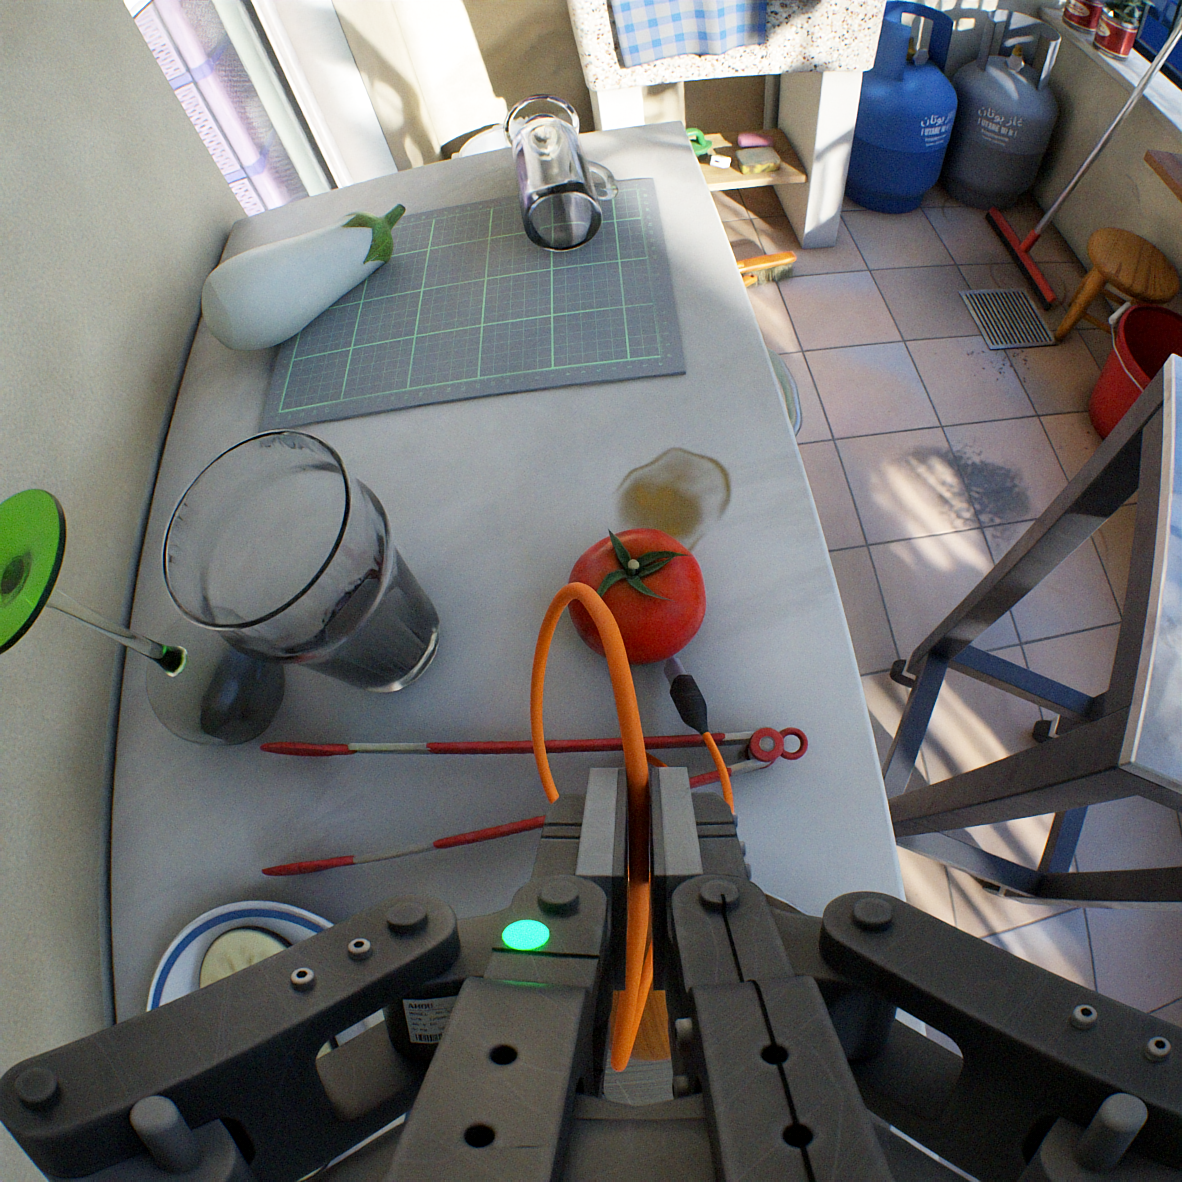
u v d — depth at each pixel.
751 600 0.362
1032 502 1.268
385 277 0.500
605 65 1.102
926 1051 0.071
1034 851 1.007
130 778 0.359
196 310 0.533
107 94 0.383
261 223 0.569
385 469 0.425
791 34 1.052
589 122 1.630
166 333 0.488
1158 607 0.333
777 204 1.702
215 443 0.456
